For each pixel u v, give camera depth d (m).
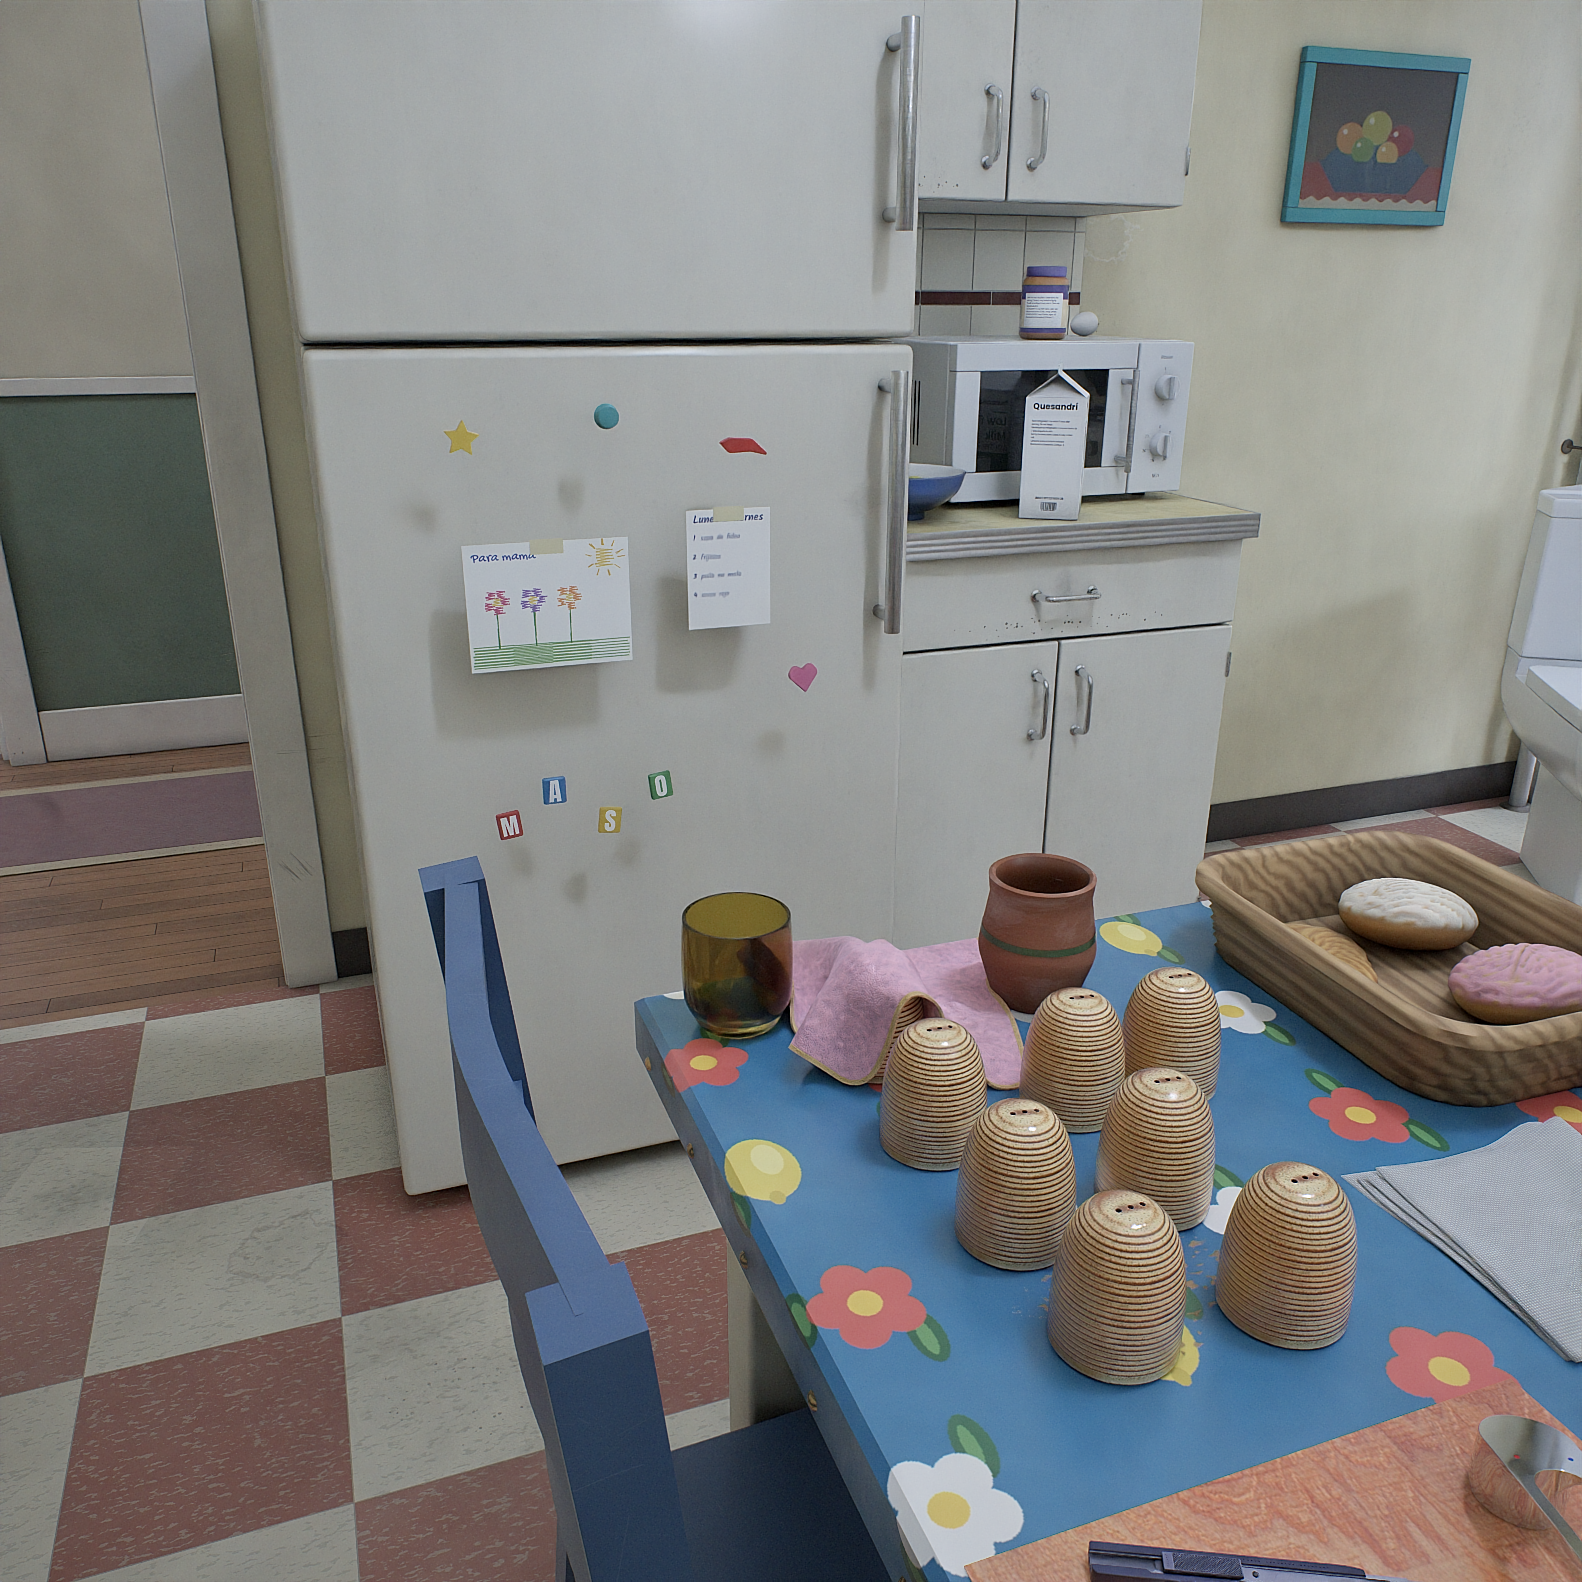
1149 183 2.274
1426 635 3.281
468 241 1.507
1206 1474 0.591
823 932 1.995
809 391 1.704
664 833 1.846
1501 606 3.335
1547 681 2.826
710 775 1.841
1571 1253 0.722
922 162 2.127
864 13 1.572
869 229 1.660
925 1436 0.611
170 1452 1.535
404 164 1.459
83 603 3.676
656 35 1.502
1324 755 3.298
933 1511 0.573
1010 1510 0.574
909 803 2.212
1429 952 1.051
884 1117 0.806
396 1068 1.827
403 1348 1.688
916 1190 0.778
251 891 2.970
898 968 0.867
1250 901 1.086
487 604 1.592
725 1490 0.951
